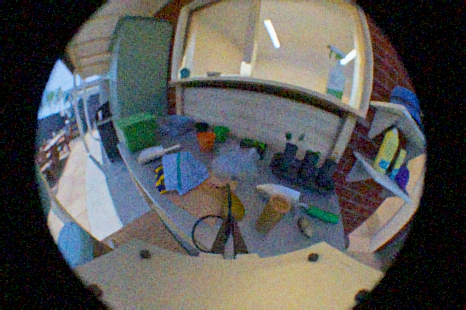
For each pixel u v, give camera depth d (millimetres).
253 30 426
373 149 301
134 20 233
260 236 223
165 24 474
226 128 650
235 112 649
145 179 327
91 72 1154
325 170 346
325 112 398
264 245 202
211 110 728
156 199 272
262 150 483
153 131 510
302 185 373
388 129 194
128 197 1003
